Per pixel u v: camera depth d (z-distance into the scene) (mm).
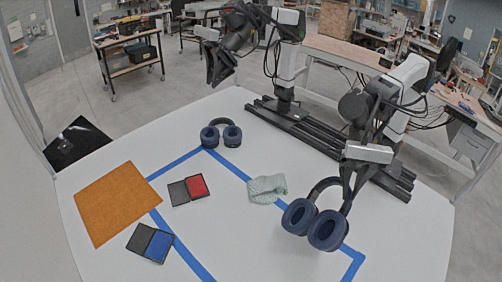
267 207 649
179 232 564
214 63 545
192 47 4447
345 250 532
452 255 1045
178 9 4887
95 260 453
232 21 492
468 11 3037
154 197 648
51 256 323
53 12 3346
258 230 586
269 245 551
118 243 509
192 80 3032
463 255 1017
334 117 2415
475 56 3443
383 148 341
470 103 1296
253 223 604
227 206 645
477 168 1266
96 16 4359
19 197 309
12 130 396
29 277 196
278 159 814
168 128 936
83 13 4023
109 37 2256
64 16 3647
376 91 413
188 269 483
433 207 624
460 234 1167
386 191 697
